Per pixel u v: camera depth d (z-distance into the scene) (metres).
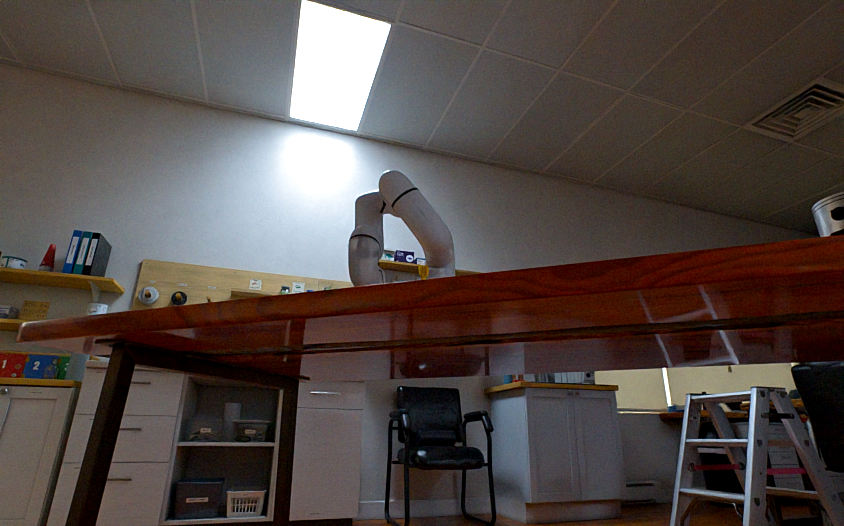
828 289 0.577
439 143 4.176
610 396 3.449
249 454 3.010
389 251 3.675
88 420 2.332
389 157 4.120
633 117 3.798
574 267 0.614
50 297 2.925
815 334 0.830
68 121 3.293
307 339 0.890
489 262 4.131
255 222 3.530
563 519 3.112
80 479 0.844
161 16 2.896
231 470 2.947
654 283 0.575
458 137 4.091
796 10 2.834
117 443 2.343
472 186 4.329
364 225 1.222
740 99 3.588
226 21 2.932
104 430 0.871
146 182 3.346
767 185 4.813
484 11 2.863
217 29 2.991
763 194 4.991
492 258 4.155
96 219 3.157
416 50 3.161
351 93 3.556
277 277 3.437
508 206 4.398
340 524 2.646
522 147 4.226
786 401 2.242
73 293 2.975
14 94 3.226
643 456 4.048
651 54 3.173
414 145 4.208
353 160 3.987
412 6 2.832
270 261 3.477
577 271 0.611
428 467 2.831
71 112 3.319
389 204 1.249
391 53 3.187
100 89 3.441
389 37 3.045
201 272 3.265
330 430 2.712
